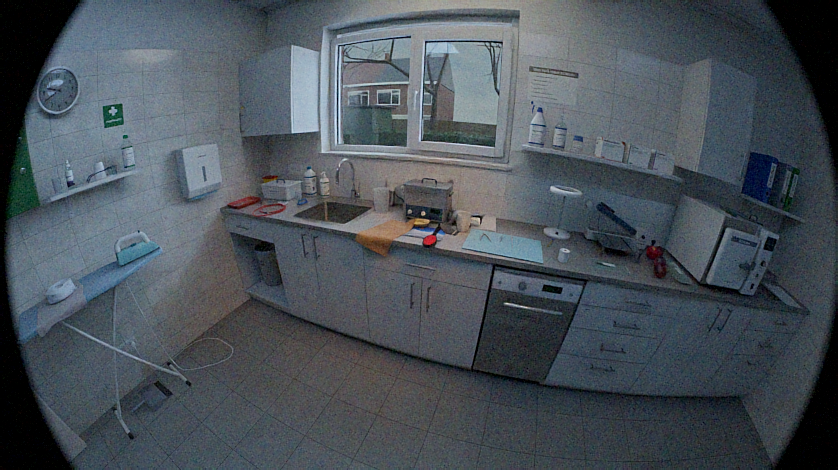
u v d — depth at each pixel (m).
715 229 0.912
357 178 1.982
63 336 0.647
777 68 0.639
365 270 1.535
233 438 1.044
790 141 0.761
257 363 1.567
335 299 1.717
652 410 1.220
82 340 0.766
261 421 1.187
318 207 1.899
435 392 1.518
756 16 0.500
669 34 0.947
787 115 0.714
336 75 1.842
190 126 1.378
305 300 1.832
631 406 1.288
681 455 0.872
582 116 1.355
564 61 1.262
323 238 1.547
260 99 1.637
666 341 1.104
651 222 1.423
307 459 1.044
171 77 1.119
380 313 1.632
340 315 1.764
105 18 0.550
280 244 1.697
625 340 1.188
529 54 1.312
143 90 0.970
